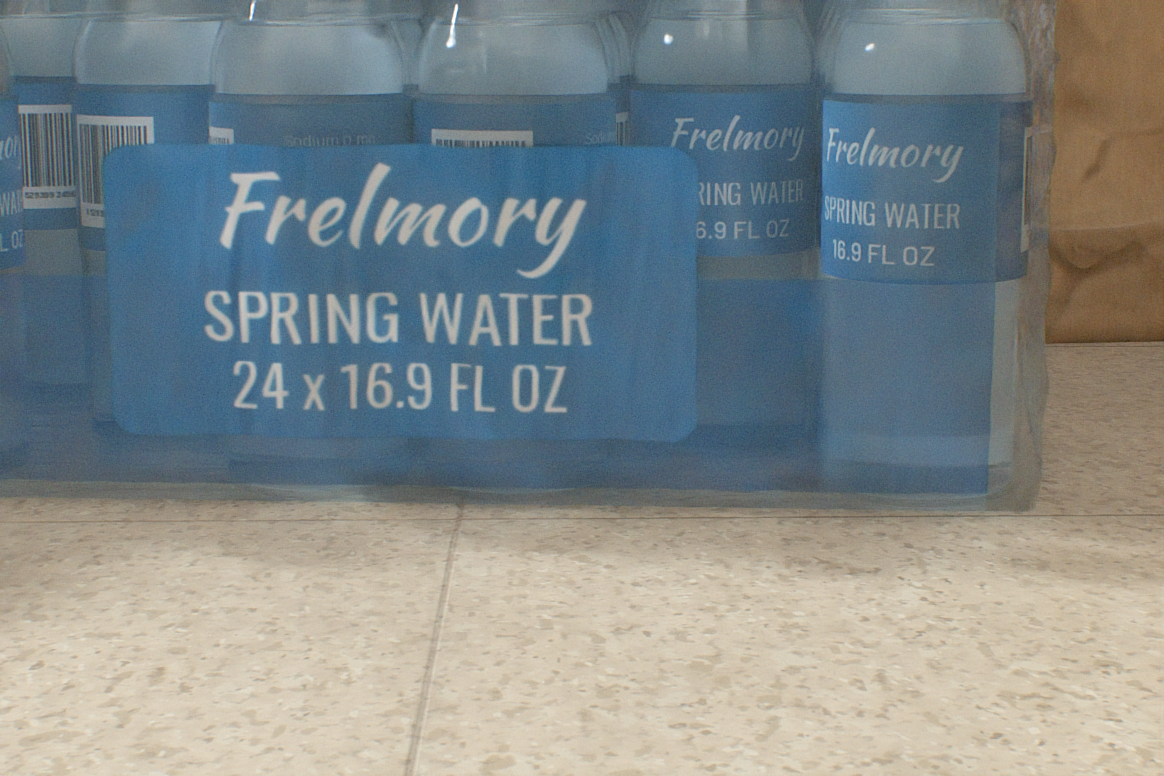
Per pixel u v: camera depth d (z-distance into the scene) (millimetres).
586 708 493
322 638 546
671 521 661
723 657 530
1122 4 949
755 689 506
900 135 645
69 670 522
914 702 496
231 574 605
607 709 493
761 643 541
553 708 493
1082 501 684
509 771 455
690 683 510
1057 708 492
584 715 489
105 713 491
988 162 647
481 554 625
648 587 590
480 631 551
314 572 607
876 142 649
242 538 644
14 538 645
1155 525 654
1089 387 871
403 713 491
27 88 792
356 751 467
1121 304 973
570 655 532
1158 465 733
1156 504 680
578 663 526
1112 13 949
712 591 586
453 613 567
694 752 465
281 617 564
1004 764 457
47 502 689
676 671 519
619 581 596
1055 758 461
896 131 645
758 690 505
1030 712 489
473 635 548
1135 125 959
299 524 660
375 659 529
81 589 591
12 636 549
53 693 505
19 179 703
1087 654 531
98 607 574
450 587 591
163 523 662
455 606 573
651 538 641
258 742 472
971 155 645
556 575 602
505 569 609
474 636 547
